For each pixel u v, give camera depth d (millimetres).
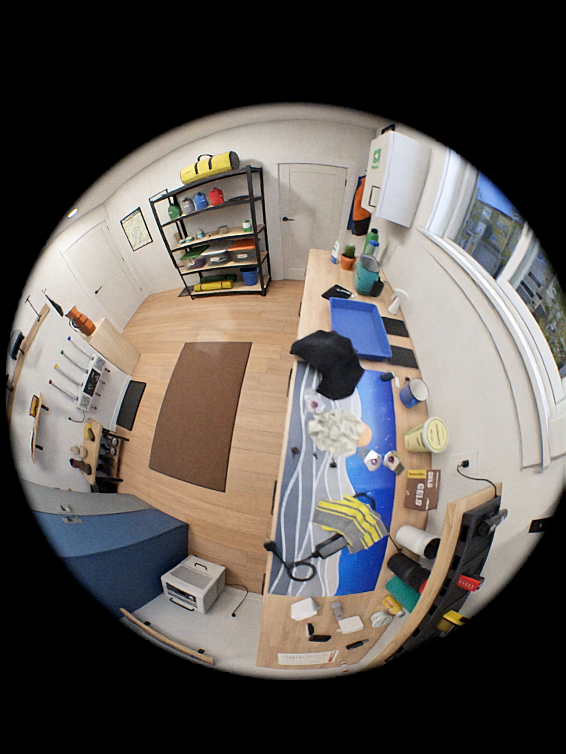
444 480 389
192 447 1341
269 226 1507
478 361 314
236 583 837
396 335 699
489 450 240
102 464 1017
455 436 391
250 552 997
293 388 593
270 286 2218
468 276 279
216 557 947
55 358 467
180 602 364
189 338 1841
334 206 1179
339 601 278
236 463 1309
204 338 1831
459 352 399
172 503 1122
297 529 412
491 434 245
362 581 314
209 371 1644
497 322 213
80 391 796
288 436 528
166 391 1556
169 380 1610
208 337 1836
